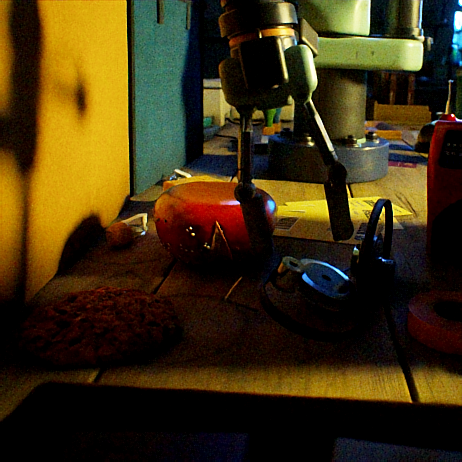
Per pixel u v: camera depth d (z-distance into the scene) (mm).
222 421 190
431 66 5042
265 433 189
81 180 413
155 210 398
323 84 705
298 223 509
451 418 187
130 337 278
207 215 374
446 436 187
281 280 320
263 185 668
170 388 193
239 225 377
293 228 494
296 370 270
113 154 489
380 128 1246
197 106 818
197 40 803
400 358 291
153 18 618
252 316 325
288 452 188
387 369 274
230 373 265
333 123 711
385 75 1518
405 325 320
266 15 301
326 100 707
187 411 190
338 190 321
